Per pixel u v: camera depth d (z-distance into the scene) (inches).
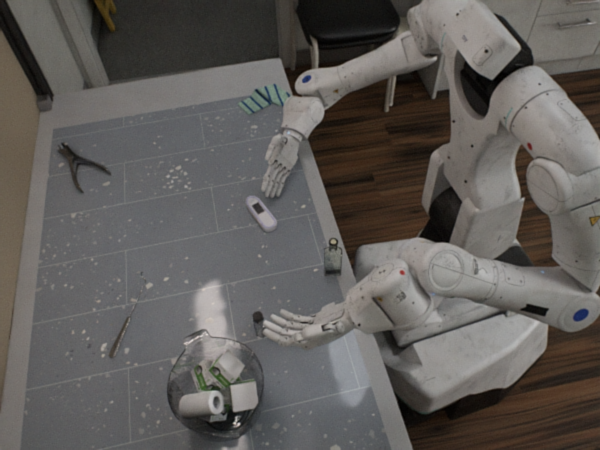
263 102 64.93
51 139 62.07
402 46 50.47
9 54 58.73
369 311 31.57
